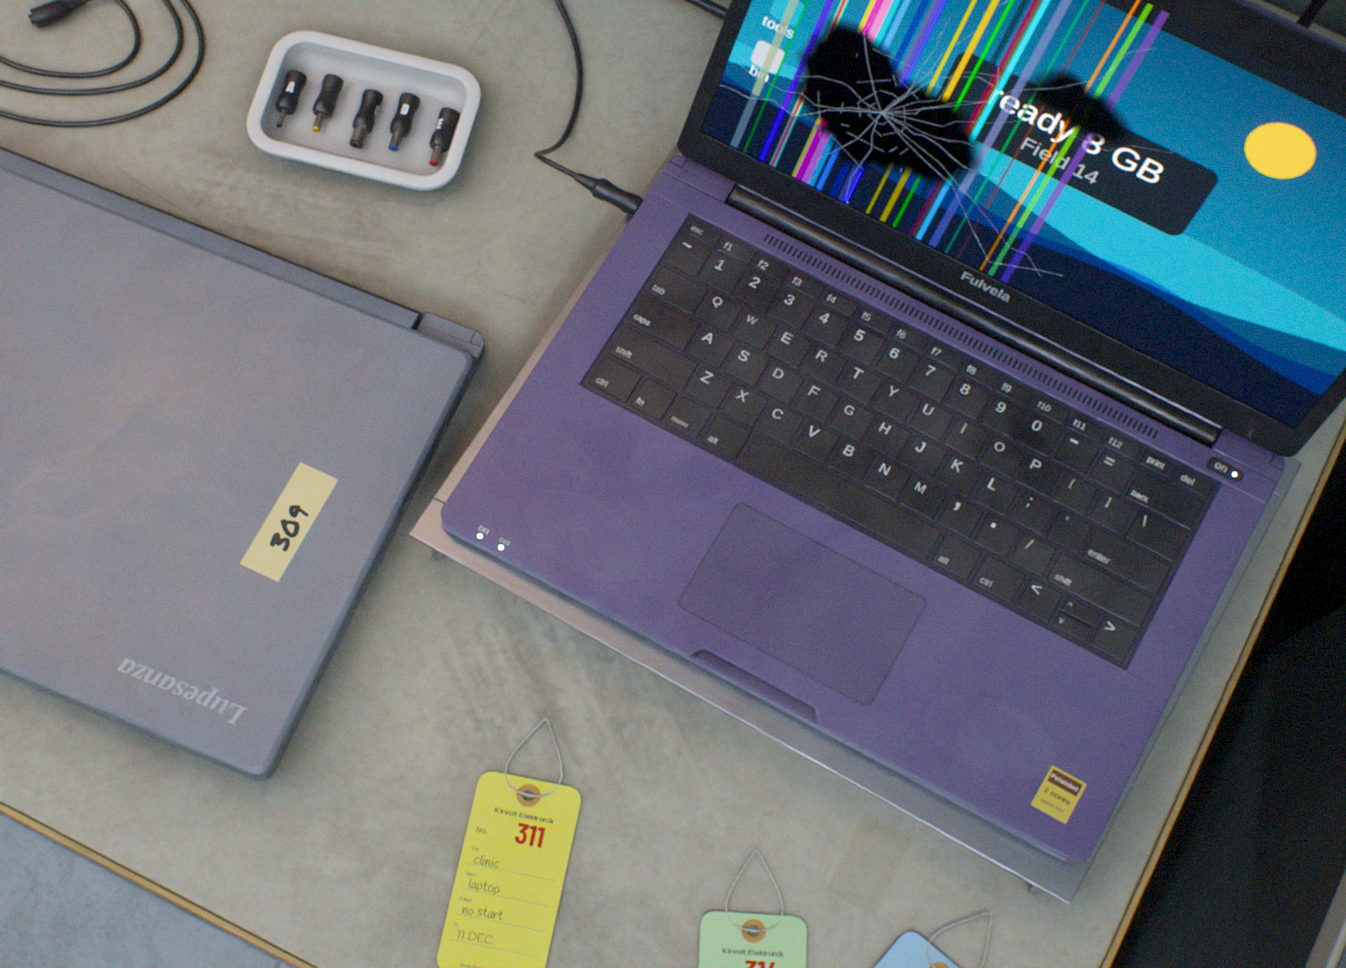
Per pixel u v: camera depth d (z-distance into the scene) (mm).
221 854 950
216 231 1054
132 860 947
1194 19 839
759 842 963
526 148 1078
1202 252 916
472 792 965
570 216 1066
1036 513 960
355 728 972
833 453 967
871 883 959
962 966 948
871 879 960
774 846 963
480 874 951
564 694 982
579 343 978
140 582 965
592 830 961
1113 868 966
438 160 1063
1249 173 878
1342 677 1406
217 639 957
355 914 943
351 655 984
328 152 1067
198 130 1073
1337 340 915
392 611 992
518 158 1076
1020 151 922
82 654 952
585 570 941
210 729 943
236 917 941
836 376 978
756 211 1003
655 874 956
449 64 1072
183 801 957
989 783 916
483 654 987
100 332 1006
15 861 1682
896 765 917
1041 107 902
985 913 955
